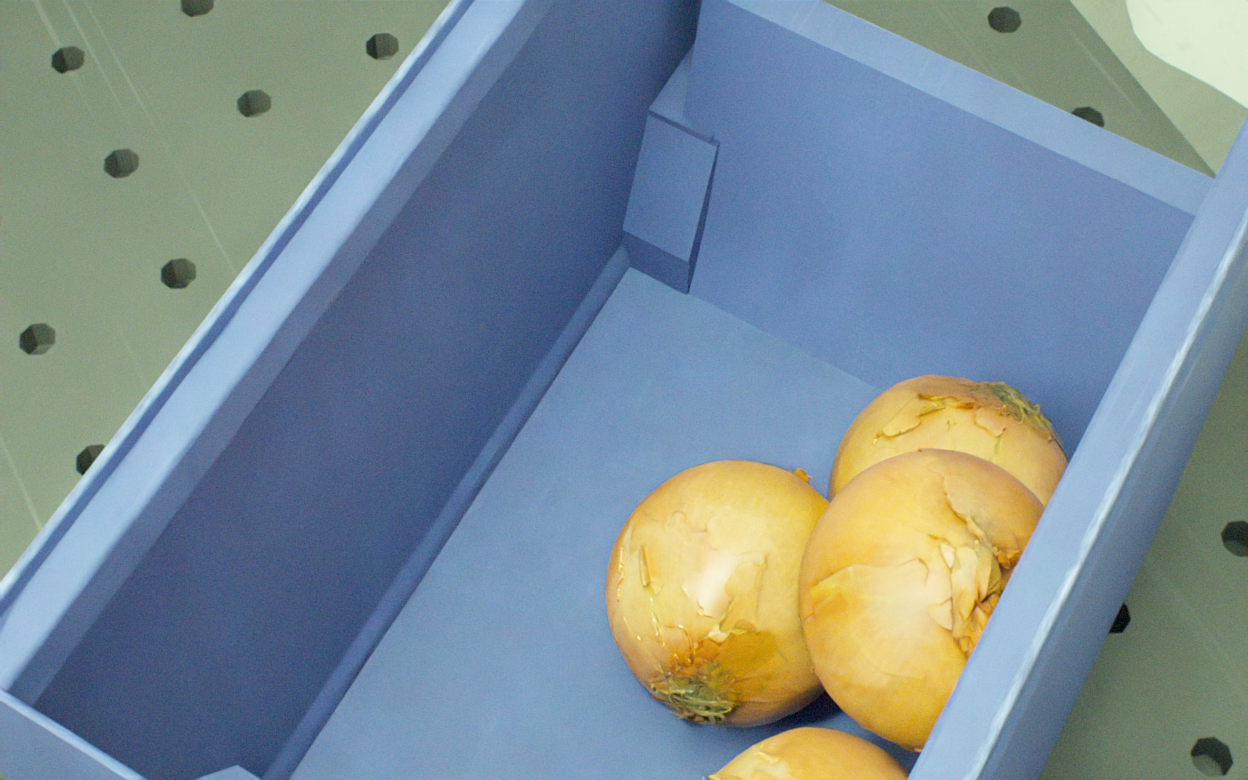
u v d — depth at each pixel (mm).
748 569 622
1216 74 806
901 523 587
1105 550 529
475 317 664
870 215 710
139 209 783
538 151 656
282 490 589
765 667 630
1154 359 517
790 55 693
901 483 595
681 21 723
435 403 663
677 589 628
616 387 741
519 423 729
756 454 728
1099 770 673
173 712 583
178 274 779
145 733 573
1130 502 540
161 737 582
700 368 745
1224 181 544
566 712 680
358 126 546
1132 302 677
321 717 674
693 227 740
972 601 573
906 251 710
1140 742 678
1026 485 648
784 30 689
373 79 813
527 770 671
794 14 691
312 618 643
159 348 753
